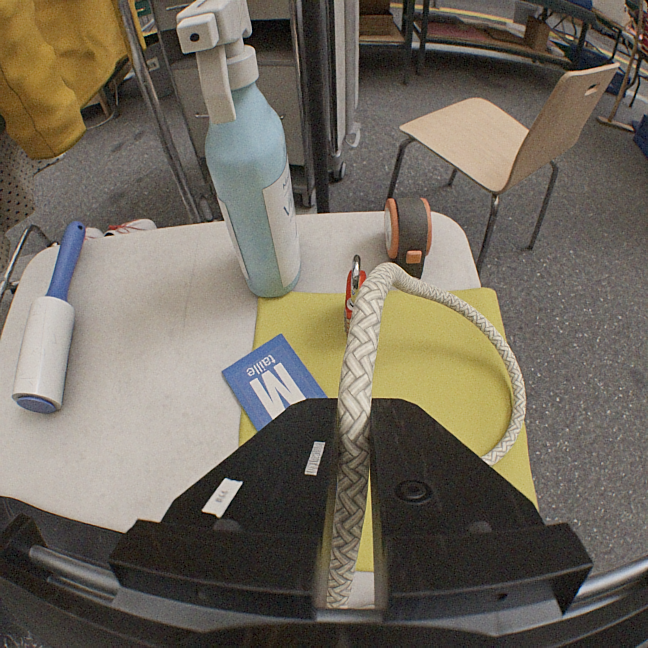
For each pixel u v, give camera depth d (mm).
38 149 399
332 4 731
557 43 1967
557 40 1979
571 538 50
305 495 80
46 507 275
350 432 118
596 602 52
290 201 287
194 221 812
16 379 281
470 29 1811
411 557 53
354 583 248
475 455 91
